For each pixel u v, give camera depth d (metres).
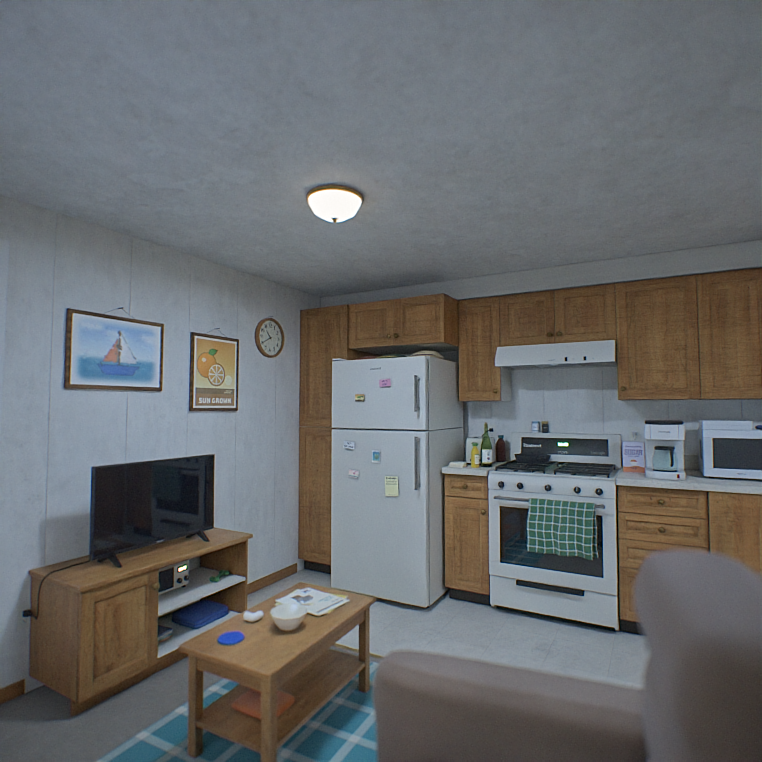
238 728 1.766
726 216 2.457
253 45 1.294
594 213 2.434
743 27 1.217
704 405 3.162
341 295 4.195
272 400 3.742
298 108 1.574
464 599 3.340
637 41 1.274
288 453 3.887
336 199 2.135
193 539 2.798
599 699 1.115
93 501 2.269
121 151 1.832
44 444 2.329
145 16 1.190
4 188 2.131
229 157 1.885
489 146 1.808
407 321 3.590
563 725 1.075
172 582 2.654
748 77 1.407
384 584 3.276
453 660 1.296
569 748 1.062
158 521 2.563
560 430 3.592
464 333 3.664
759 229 2.633
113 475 2.357
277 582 3.697
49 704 2.129
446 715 1.166
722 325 2.878
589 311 3.245
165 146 1.800
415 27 1.233
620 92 1.486
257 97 1.516
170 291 2.973
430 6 1.166
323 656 2.290
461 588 3.272
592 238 2.798
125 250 2.721
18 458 2.230
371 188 2.161
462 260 3.230
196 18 1.199
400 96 1.514
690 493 2.664
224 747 1.864
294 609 2.049
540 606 3.001
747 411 3.047
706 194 2.203
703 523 2.628
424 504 3.163
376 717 1.278
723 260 2.868
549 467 3.194
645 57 1.333
